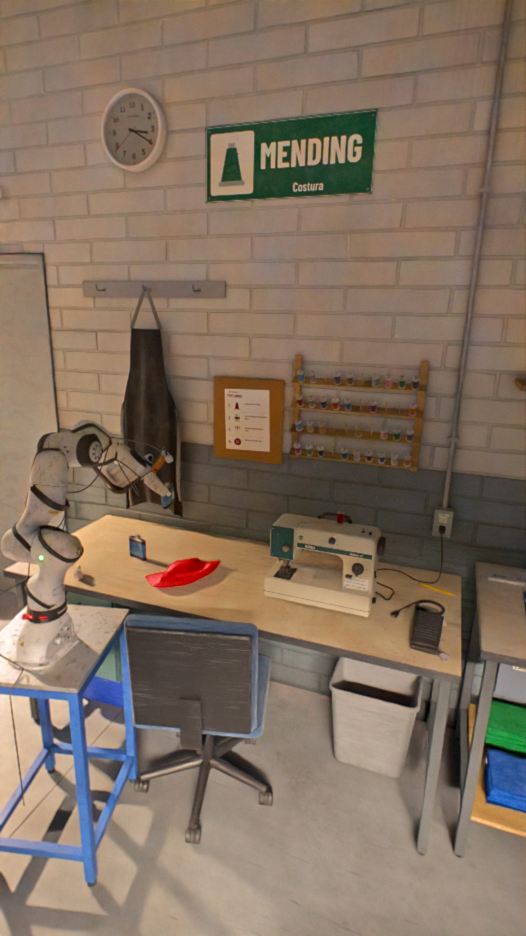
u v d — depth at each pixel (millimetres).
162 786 2072
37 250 2533
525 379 1937
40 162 2408
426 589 2086
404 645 1717
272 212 2102
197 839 1828
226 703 1674
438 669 1601
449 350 2002
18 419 3049
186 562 2161
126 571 2171
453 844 1870
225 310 2279
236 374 2335
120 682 2384
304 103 1965
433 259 1946
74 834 1871
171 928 1589
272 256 2147
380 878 1749
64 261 2496
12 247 2579
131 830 1891
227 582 2101
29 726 2358
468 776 1728
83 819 1619
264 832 1896
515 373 1946
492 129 1762
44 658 1581
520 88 1727
